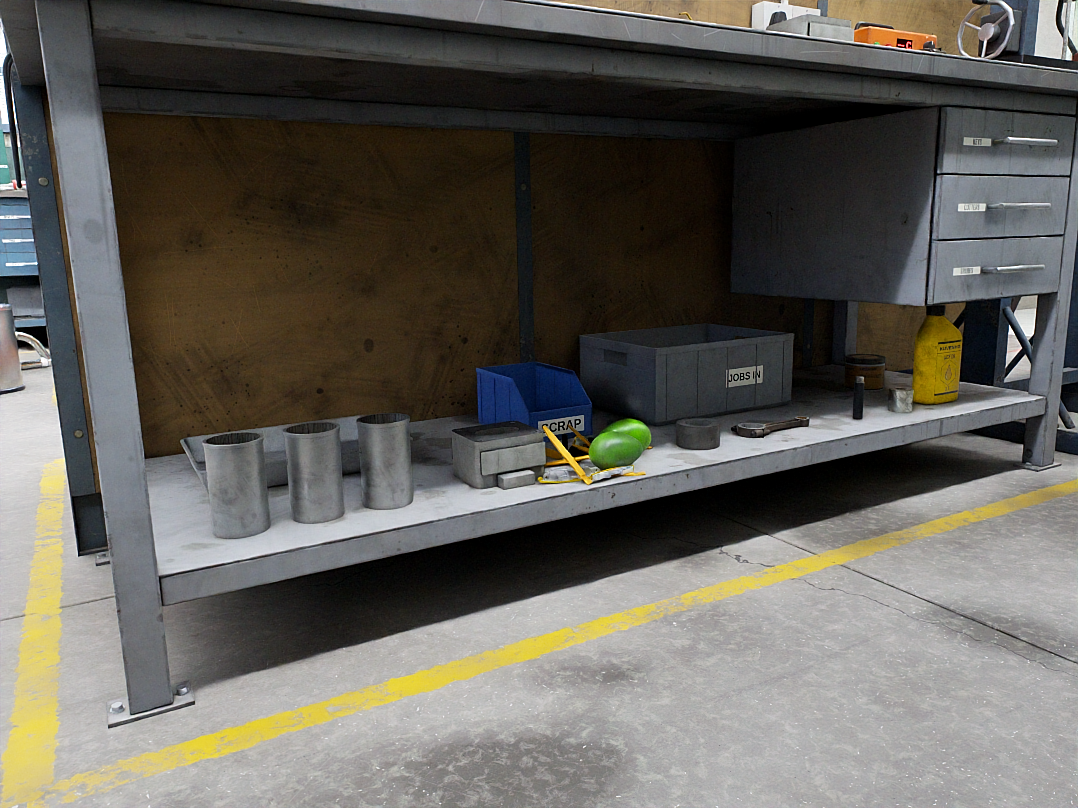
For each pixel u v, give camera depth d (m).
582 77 1.231
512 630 1.233
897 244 1.726
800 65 1.386
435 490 1.335
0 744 0.985
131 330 1.554
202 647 1.205
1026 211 1.783
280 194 1.648
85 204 0.914
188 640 1.228
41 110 1.430
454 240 1.848
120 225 1.518
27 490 2.006
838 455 1.614
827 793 0.863
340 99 1.610
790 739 0.955
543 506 1.287
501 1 1.076
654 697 1.047
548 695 1.057
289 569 1.100
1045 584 1.351
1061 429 2.122
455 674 1.112
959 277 1.705
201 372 1.627
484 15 1.067
